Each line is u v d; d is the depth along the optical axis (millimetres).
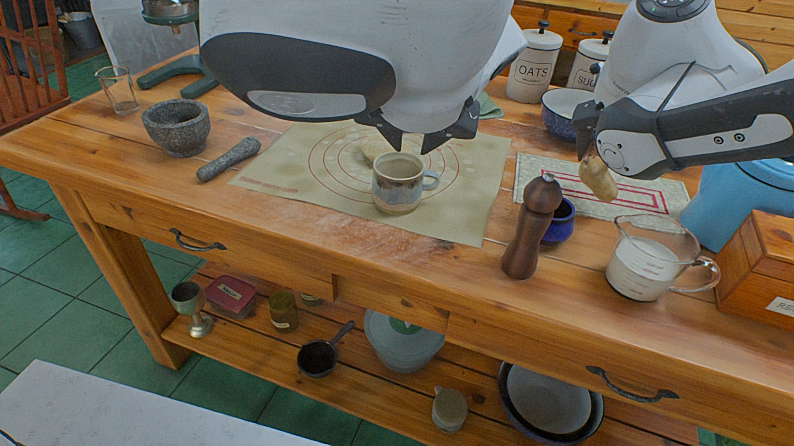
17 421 633
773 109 324
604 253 741
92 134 941
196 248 869
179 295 1312
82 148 899
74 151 889
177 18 1008
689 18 442
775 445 676
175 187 817
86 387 676
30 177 2261
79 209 1015
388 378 1286
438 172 898
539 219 606
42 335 1574
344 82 230
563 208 756
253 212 775
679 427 1219
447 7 189
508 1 208
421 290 688
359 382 1271
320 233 743
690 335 622
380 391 1254
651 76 513
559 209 766
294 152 926
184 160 885
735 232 675
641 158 462
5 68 2116
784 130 328
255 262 875
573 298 663
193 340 1347
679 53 470
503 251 733
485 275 689
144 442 620
